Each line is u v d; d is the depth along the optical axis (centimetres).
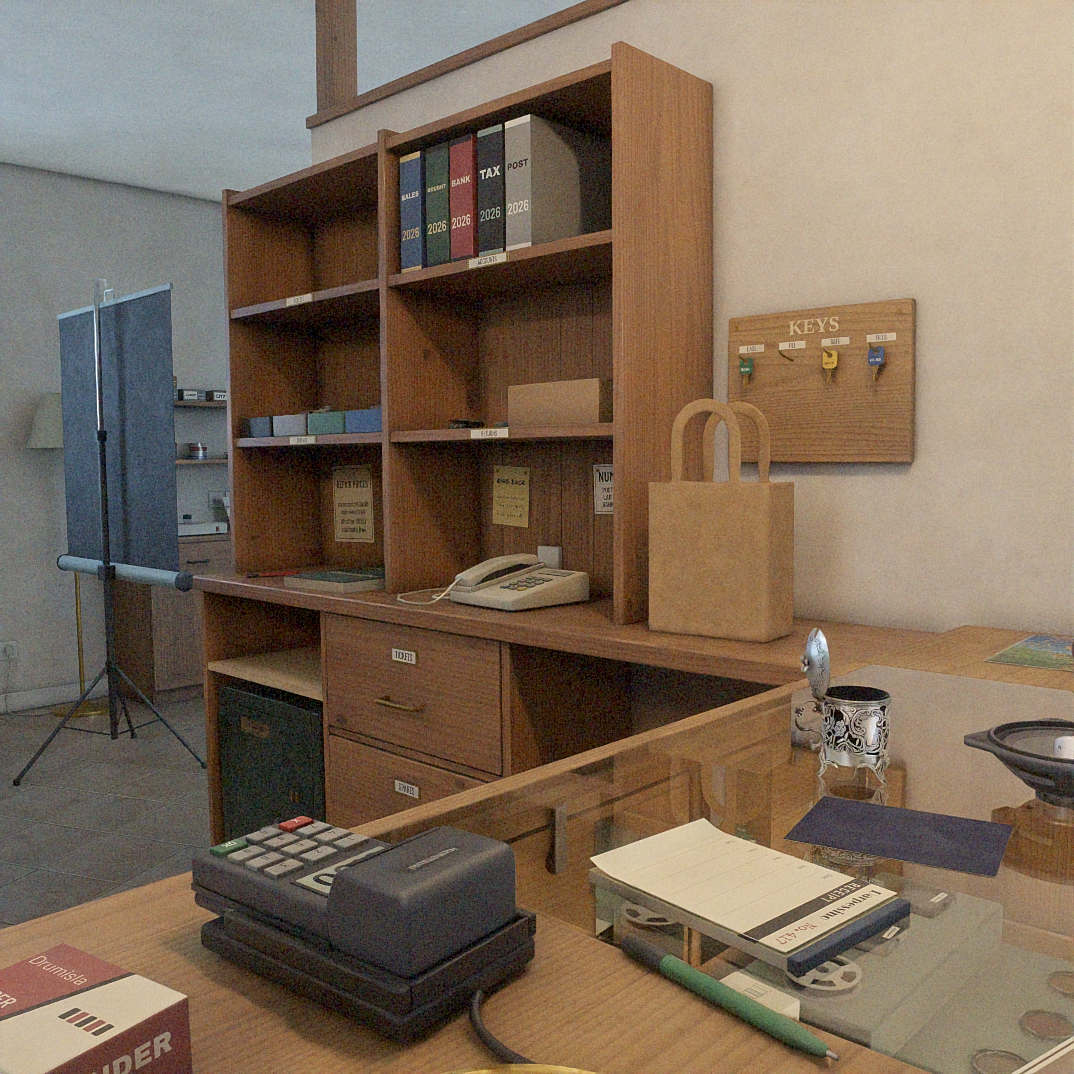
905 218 158.9
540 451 215.4
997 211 149.1
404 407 211.9
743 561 153.0
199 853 53.8
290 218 261.2
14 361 470.9
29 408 477.1
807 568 174.9
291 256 262.0
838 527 170.4
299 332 265.0
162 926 55.5
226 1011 46.7
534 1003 47.5
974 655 130.2
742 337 178.3
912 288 158.9
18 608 477.8
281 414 262.3
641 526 171.6
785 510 155.7
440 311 217.8
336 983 45.4
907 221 158.7
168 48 337.8
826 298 169.2
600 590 206.5
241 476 254.7
